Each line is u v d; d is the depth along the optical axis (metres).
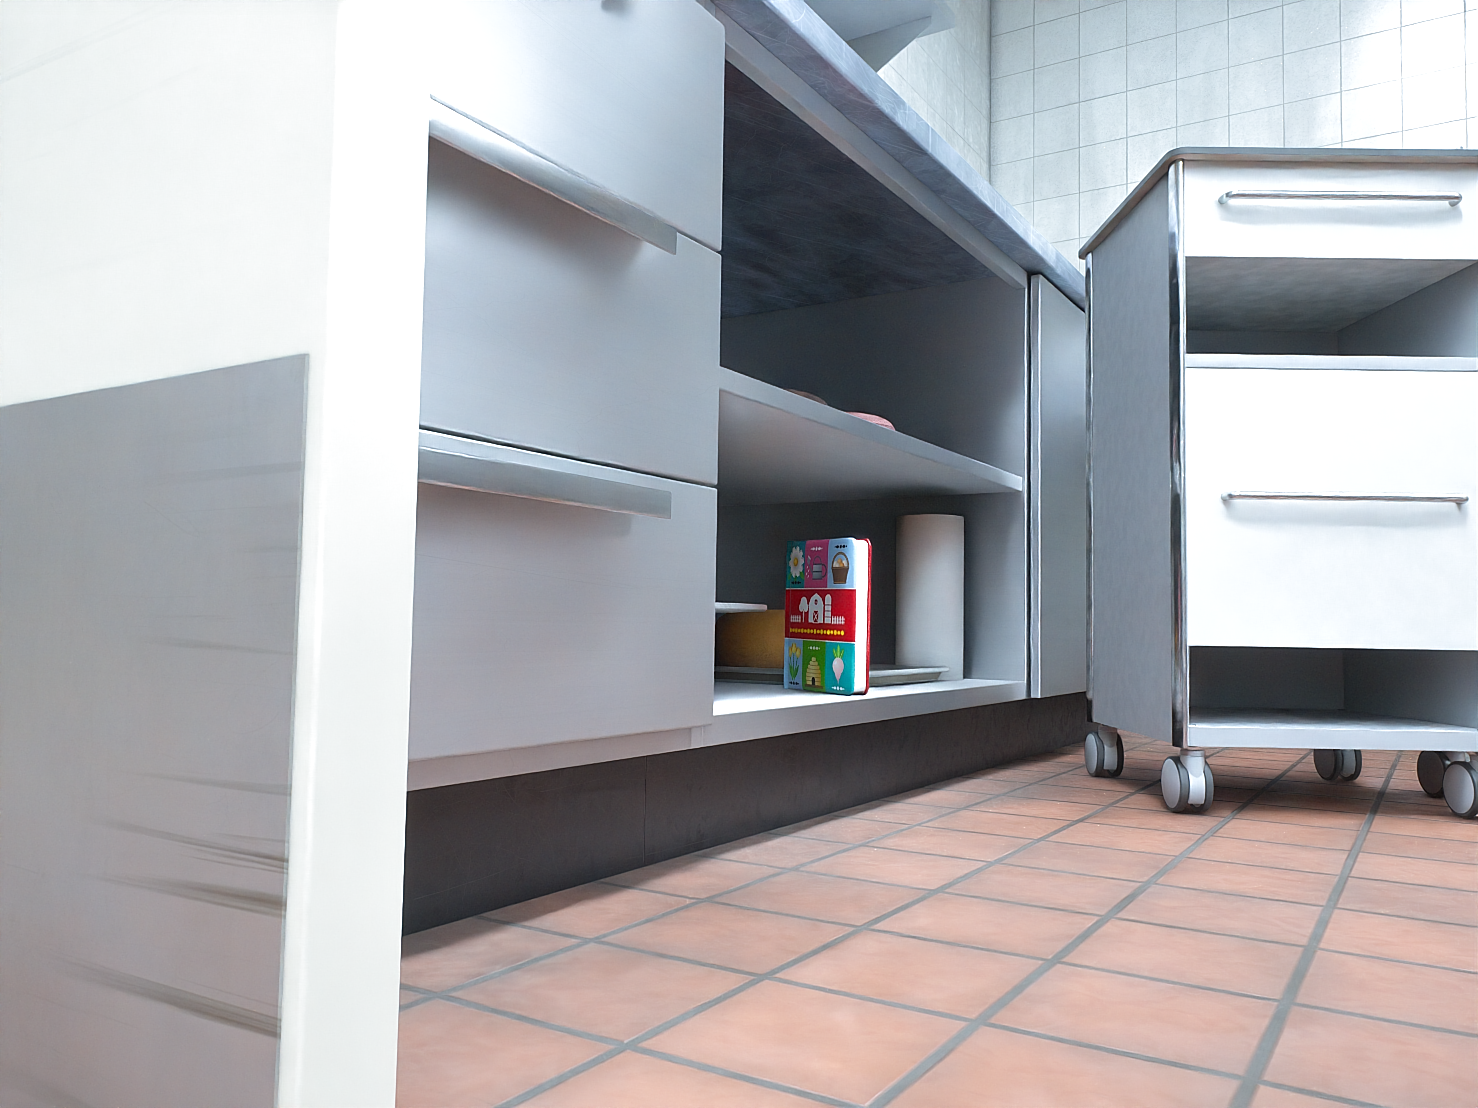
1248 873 1.124
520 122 0.859
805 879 1.063
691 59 1.058
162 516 0.429
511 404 0.845
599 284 0.936
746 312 2.248
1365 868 1.159
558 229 0.894
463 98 0.810
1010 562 1.945
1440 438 1.484
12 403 0.497
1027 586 1.935
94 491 0.455
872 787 1.541
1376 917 0.959
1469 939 0.896
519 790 0.959
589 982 0.750
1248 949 0.855
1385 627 1.469
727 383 1.150
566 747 0.921
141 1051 0.414
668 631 1.008
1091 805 1.541
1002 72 3.879
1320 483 1.481
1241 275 1.594
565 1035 0.654
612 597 0.942
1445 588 1.472
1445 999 0.747
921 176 1.557
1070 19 3.763
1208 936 0.889
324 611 0.382
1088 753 1.844
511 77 0.852
